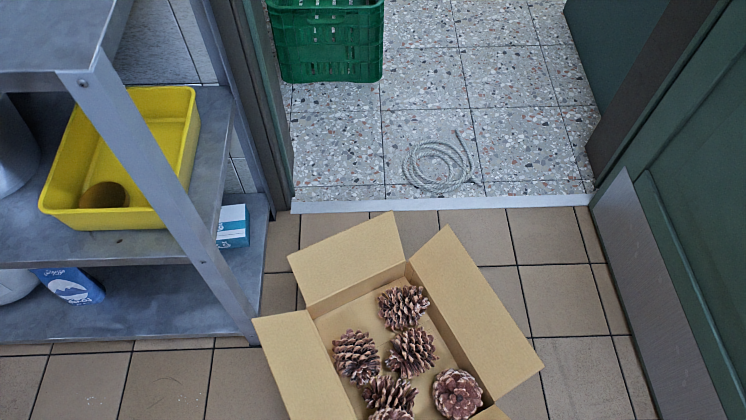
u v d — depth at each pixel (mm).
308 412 994
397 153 1557
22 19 511
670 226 1075
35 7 521
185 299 1196
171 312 1179
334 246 1153
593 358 1224
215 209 862
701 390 993
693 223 1010
